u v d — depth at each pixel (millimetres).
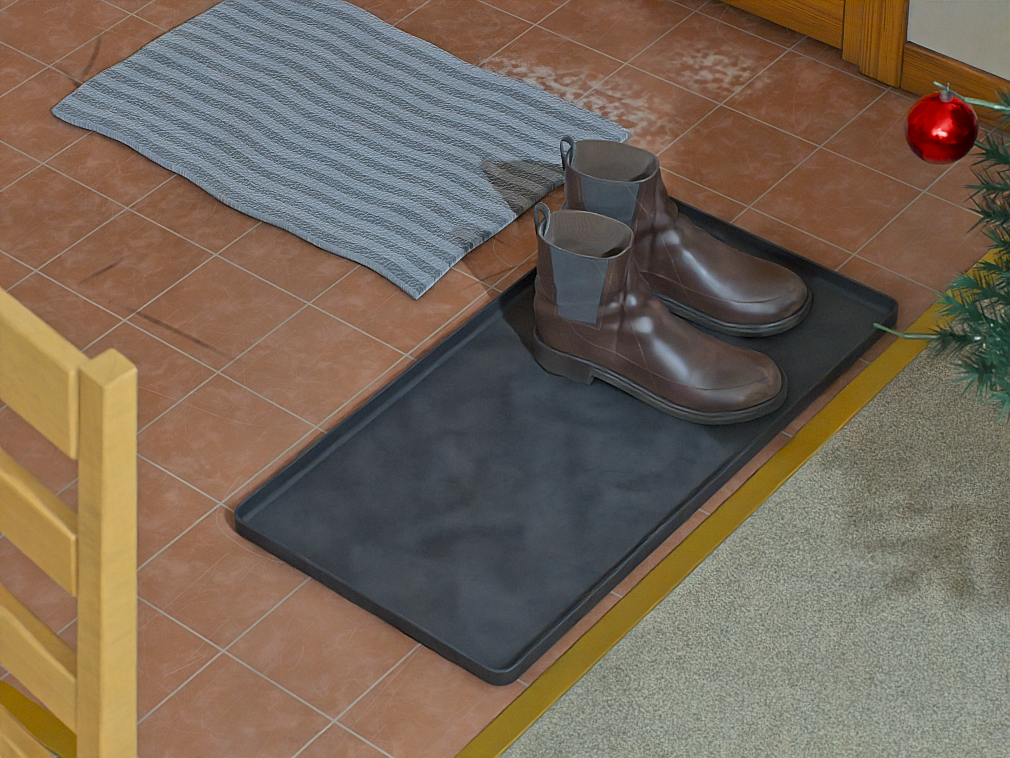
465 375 2918
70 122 3314
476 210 3137
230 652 2621
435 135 3259
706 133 3250
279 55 3405
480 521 2743
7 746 1764
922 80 3272
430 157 3225
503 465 2806
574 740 2517
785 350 2929
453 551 2711
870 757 2487
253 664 2608
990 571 2665
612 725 2530
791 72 3342
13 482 1618
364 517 2754
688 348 2840
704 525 2727
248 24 3462
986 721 2515
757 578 2670
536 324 2899
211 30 3449
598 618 2637
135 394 1513
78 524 1574
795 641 2603
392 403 2888
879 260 3049
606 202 2897
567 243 2865
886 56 3284
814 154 3209
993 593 2642
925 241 3073
